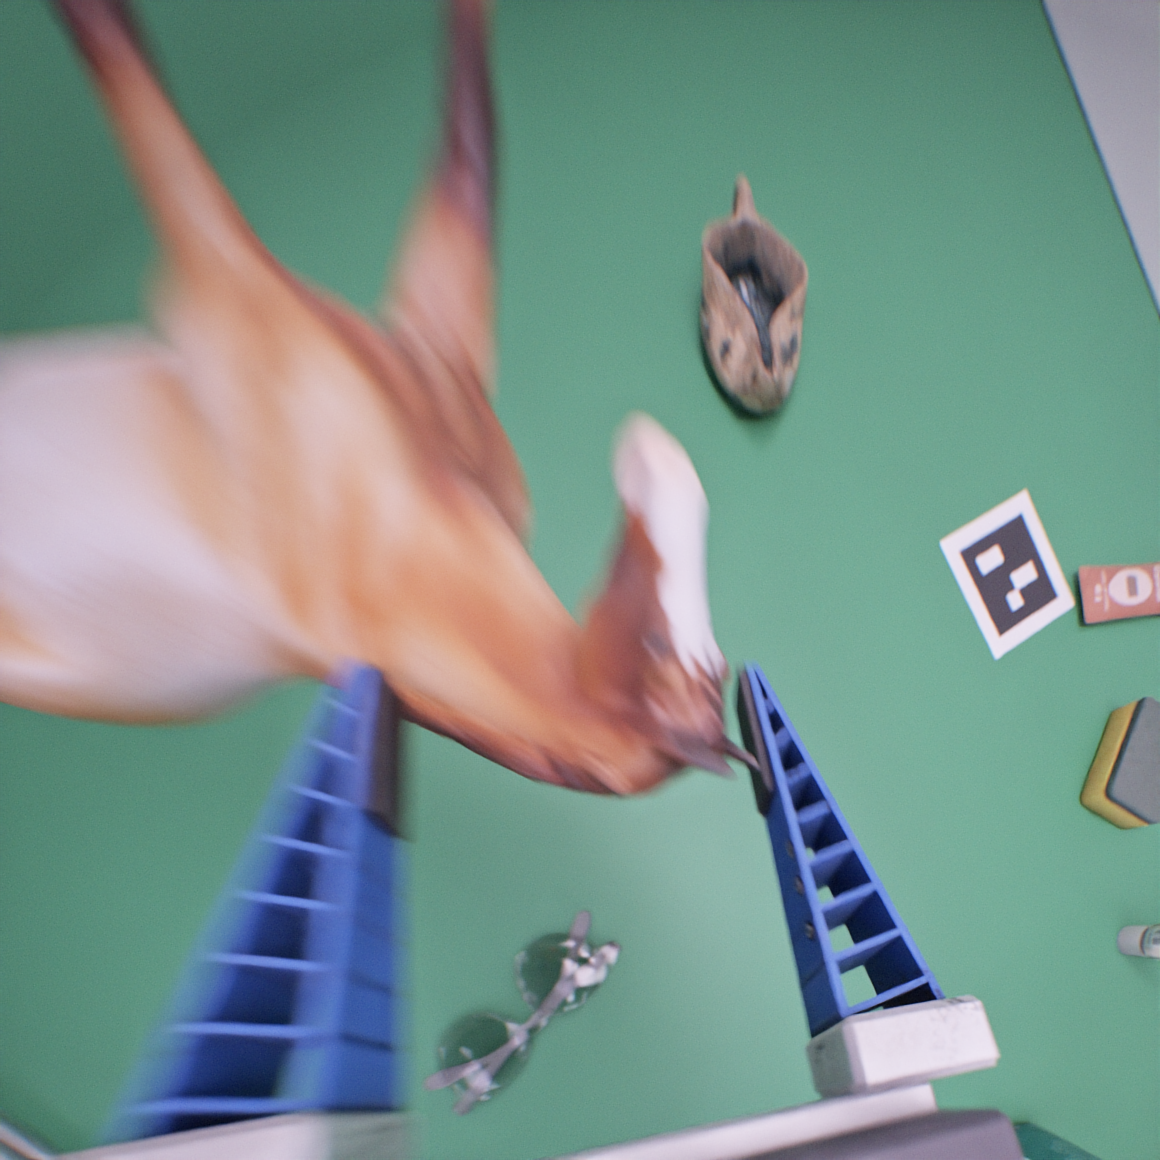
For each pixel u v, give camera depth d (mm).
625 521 77
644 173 297
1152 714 405
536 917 315
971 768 397
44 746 245
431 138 268
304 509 78
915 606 371
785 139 318
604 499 306
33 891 248
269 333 70
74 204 232
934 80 342
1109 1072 468
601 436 303
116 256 238
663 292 306
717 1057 357
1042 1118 449
